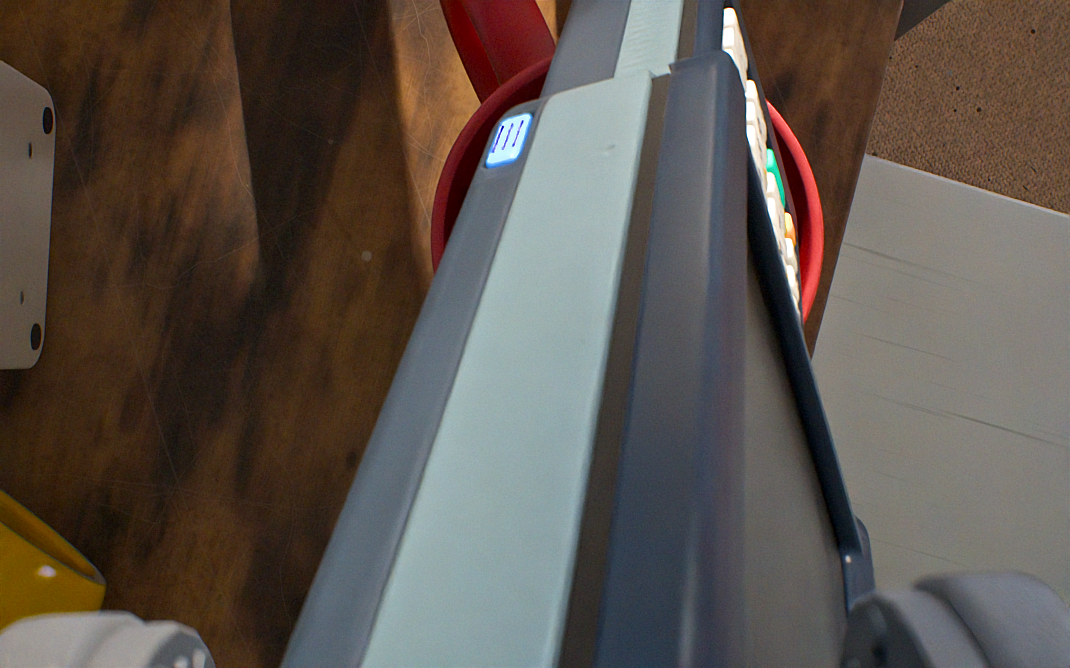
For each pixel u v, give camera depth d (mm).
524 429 108
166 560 370
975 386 500
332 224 374
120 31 372
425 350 125
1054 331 502
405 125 375
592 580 92
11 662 76
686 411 103
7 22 370
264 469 372
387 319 374
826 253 381
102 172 371
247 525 371
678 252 125
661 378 108
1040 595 79
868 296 499
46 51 371
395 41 376
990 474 500
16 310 344
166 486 370
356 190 374
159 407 370
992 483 500
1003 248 502
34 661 75
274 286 373
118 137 371
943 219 501
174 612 370
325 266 373
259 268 373
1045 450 501
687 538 90
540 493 100
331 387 373
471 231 145
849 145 382
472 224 147
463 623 90
